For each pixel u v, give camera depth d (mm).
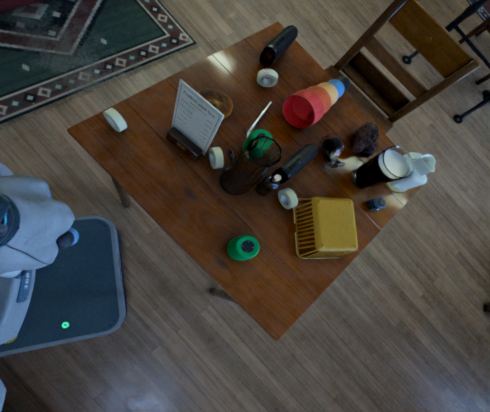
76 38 1511
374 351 1574
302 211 806
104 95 1488
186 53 1676
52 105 1405
